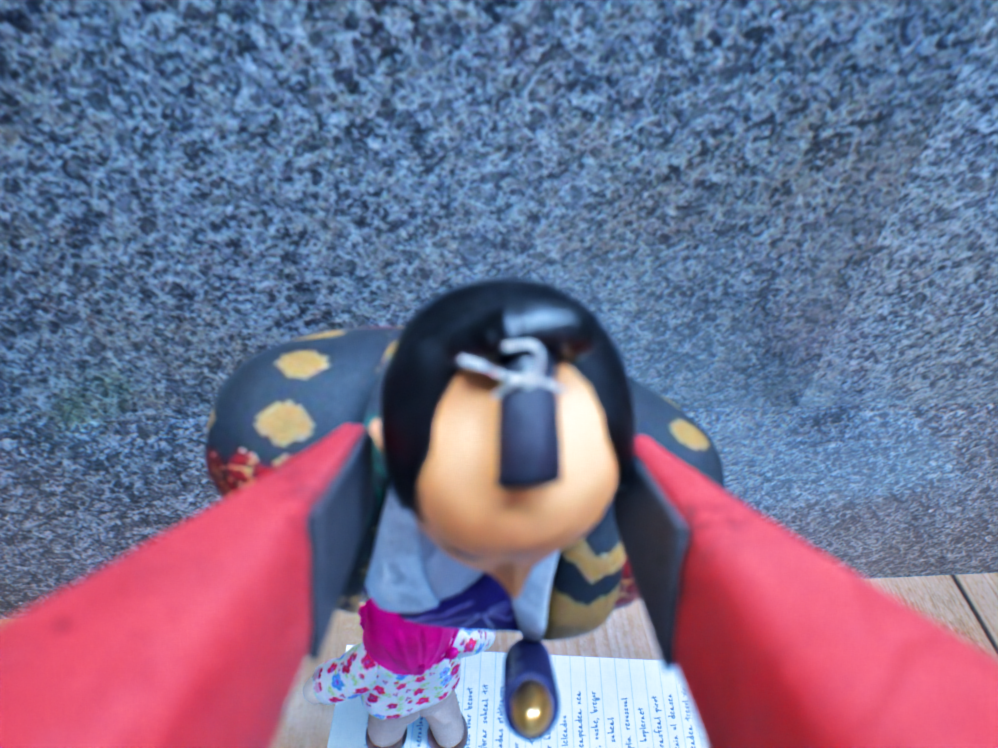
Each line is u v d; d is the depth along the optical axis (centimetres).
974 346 30.5
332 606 8.3
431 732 35.0
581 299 27.0
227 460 12.7
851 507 38.1
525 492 8.3
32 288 24.6
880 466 35.8
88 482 31.7
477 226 24.4
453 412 8.3
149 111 20.9
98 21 19.1
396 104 21.3
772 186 24.3
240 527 6.7
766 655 5.5
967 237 26.5
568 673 38.2
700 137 22.9
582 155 22.9
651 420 14.0
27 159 21.5
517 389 7.7
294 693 36.7
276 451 12.4
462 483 8.3
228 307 25.9
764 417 32.5
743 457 34.4
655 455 9.9
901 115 22.9
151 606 5.2
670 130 22.6
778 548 6.9
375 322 26.9
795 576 6.3
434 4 19.5
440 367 8.5
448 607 13.5
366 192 23.2
